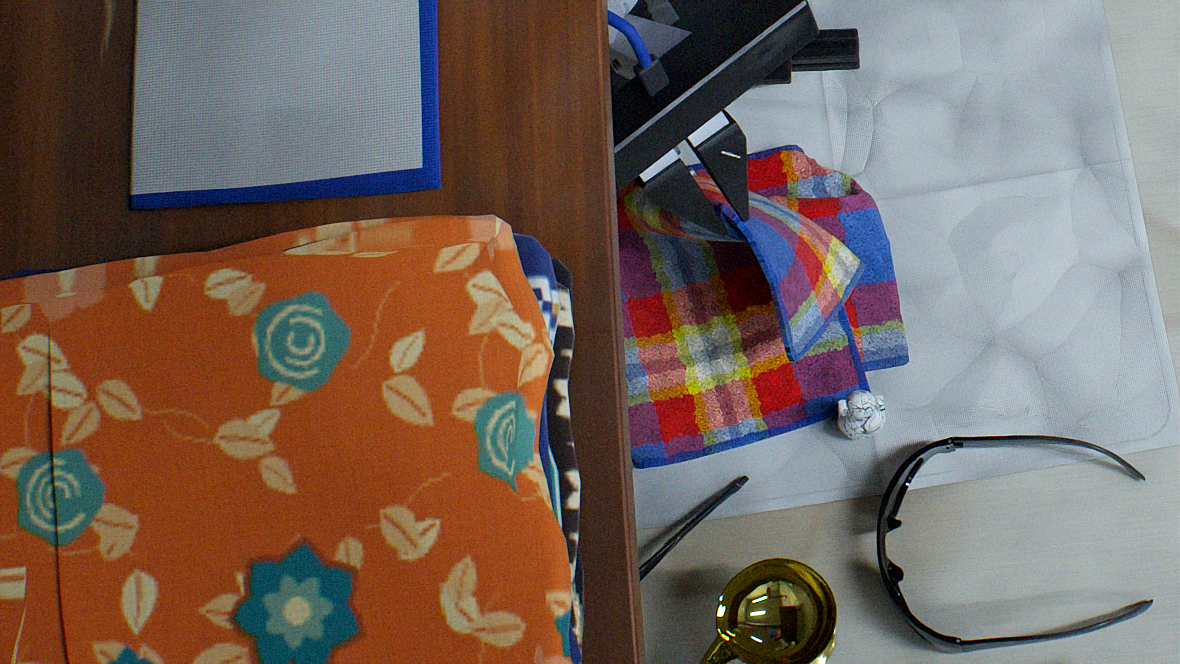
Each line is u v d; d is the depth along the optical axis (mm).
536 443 762
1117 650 1276
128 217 848
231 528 743
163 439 754
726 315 1333
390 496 749
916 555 1297
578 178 857
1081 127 1403
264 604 732
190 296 775
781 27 1075
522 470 753
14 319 771
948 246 1372
